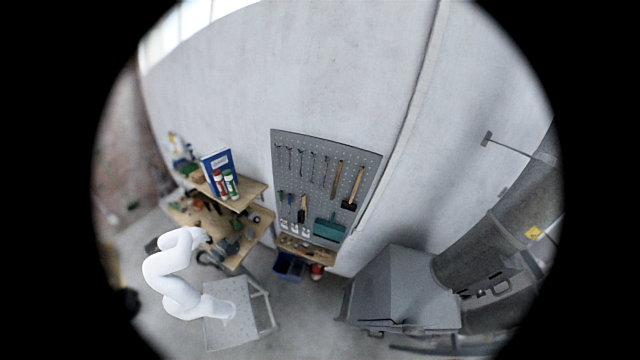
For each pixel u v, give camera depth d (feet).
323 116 1.885
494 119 1.015
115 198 2.580
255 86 1.828
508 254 0.618
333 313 3.852
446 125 1.383
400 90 1.367
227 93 2.008
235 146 2.764
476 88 0.942
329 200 2.735
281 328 3.129
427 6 0.599
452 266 1.165
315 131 2.063
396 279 1.728
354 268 4.437
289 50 1.387
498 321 0.616
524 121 0.757
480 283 0.745
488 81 0.810
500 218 0.736
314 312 3.798
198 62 1.650
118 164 2.571
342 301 4.270
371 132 1.819
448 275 1.180
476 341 2.147
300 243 4.040
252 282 2.600
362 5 0.827
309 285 4.635
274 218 3.791
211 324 1.318
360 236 3.232
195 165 2.849
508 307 0.596
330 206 2.825
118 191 2.736
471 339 2.312
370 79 1.405
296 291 4.340
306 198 2.904
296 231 3.677
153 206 5.049
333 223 3.122
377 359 2.500
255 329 1.528
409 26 0.846
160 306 2.010
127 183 3.227
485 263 0.768
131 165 3.319
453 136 1.417
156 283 0.602
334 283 4.860
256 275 4.474
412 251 1.980
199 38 1.296
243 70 1.680
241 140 2.606
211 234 2.771
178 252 0.878
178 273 3.285
